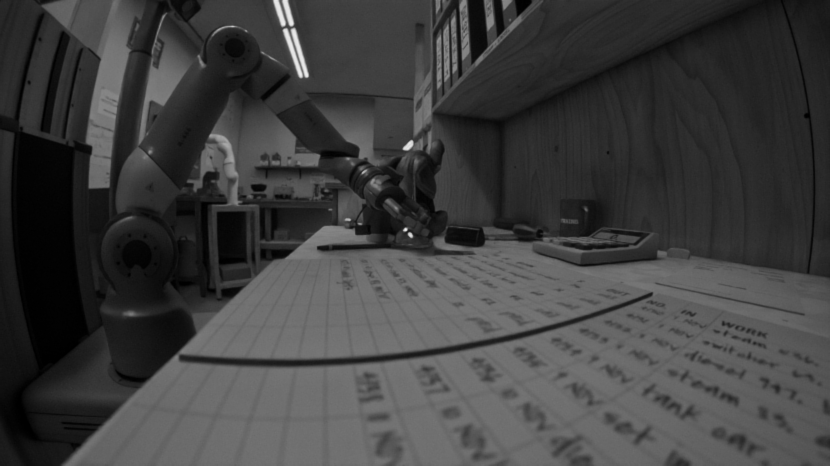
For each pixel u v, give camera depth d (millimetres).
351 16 2261
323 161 467
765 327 66
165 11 339
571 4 317
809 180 136
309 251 389
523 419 60
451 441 54
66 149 215
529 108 813
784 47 135
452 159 958
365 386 77
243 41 299
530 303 154
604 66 477
